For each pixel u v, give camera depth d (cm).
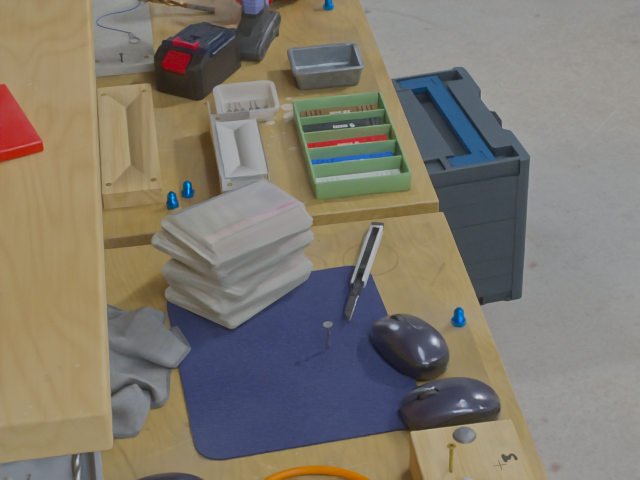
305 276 155.9
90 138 74.0
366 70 197.8
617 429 266.3
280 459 136.4
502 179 281.1
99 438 57.6
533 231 318.8
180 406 143.0
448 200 280.5
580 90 368.9
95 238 66.7
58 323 61.6
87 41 82.9
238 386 144.7
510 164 280.3
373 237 164.8
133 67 198.9
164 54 192.3
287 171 177.6
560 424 268.0
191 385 145.1
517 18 402.9
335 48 198.0
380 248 163.7
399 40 394.7
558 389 275.9
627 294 299.2
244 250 147.4
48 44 82.7
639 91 367.4
